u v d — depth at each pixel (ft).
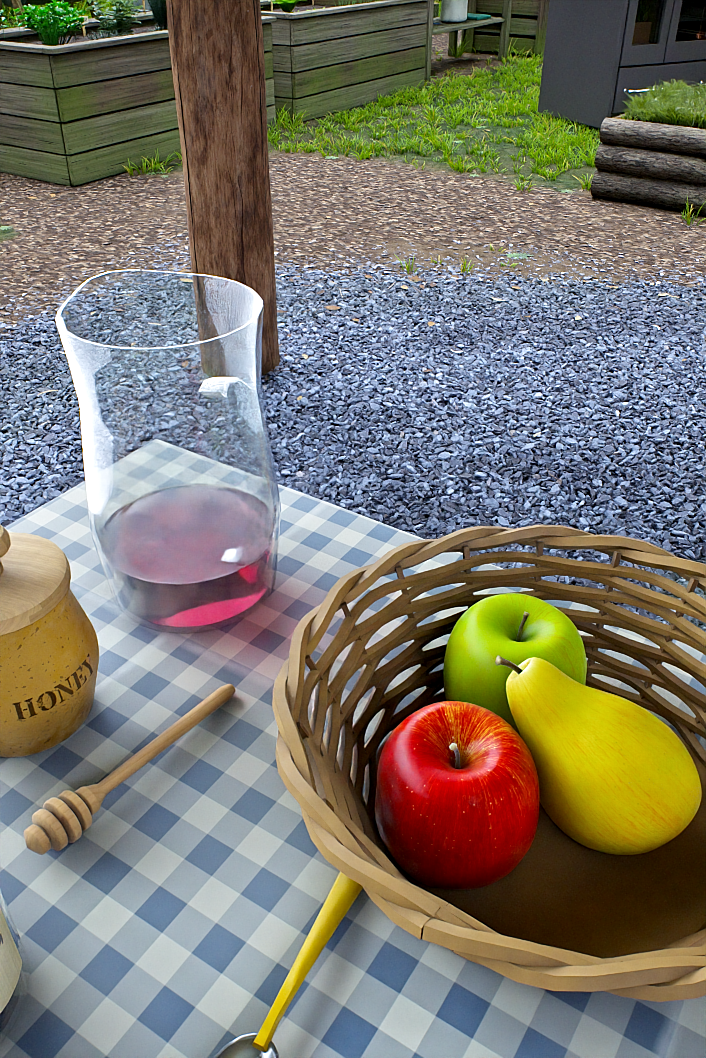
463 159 15.550
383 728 1.531
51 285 10.378
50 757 1.547
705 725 1.517
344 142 16.587
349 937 1.281
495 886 1.319
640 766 1.254
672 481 6.944
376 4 18.767
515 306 9.928
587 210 13.002
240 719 1.624
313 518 2.150
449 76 23.135
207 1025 1.178
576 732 1.284
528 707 1.308
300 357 8.772
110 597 1.904
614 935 1.257
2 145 14.402
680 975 0.968
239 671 1.723
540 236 11.976
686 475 7.012
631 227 12.337
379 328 9.382
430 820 1.210
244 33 6.827
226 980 1.228
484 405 8.121
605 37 16.533
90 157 14.016
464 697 1.477
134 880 1.354
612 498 6.744
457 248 11.521
